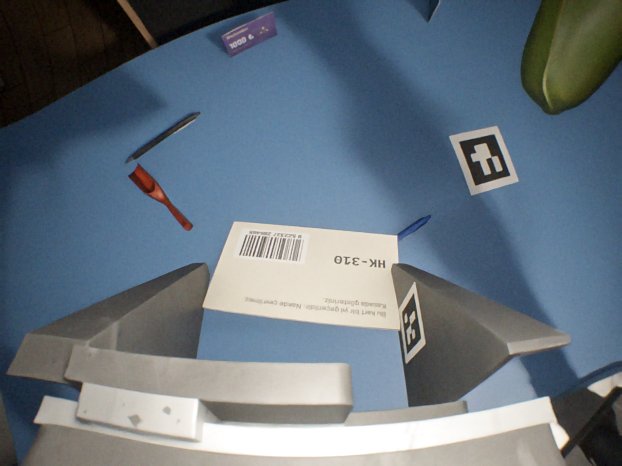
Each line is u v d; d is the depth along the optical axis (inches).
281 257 6.42
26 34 52.87
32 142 18.92
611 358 16.72
